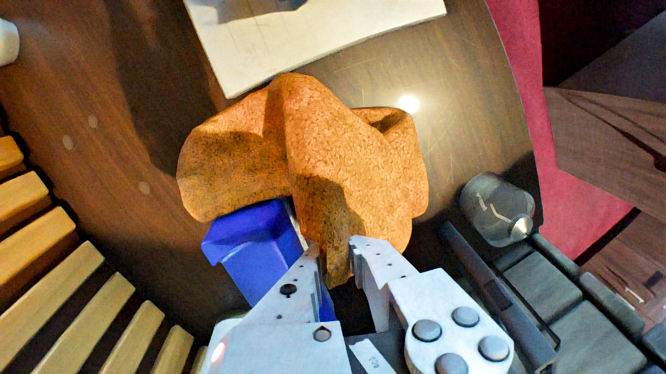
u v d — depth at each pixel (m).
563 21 0.911
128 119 0.162
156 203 0.189
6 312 0.093
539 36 0.947
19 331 0.095
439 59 0.160
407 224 0.157
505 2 0.890
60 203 0.184
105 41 0.138
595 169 0.925
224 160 0.171
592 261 1.431
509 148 0.188
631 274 1.132
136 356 0.168
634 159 0.670
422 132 0.180
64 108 0.152
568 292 0.164
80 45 0.135
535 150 1.181
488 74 0.164
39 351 0.106
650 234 1.185
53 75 0.140
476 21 0.149
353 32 0.138
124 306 0.196
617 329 0.116
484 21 0.149
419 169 0.165
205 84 0.158
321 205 0.104
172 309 0.239
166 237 0.202
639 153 0.635
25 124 0.151
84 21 0.129
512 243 0.228
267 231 0.135
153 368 0.180
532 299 0.183
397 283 0.062
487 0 0.890
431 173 0.192
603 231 1.500
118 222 0.195
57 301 0.132
